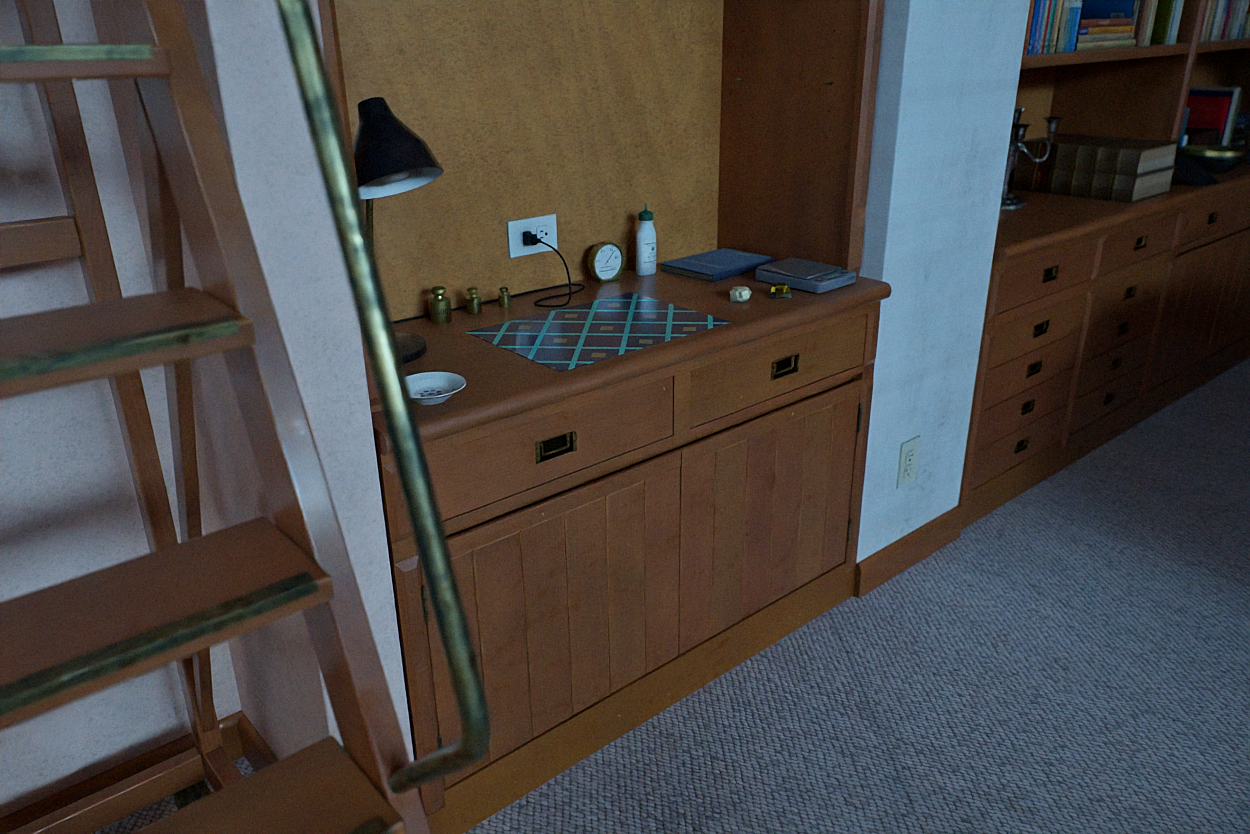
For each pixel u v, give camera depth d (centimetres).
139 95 90.1
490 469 143.2
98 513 151.5
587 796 169.4
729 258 210.6
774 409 189.6
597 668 173.0
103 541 153.3
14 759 154.3
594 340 162.6
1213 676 198.3
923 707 190.1
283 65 106.9
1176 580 231.6
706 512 180.8
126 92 130.0
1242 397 340.0
